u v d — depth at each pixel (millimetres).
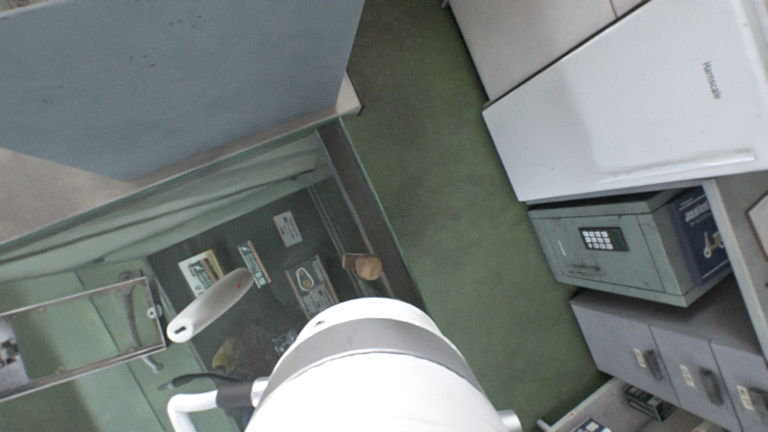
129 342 1045
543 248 1463
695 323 1040
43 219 268
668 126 773
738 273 809
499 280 1411
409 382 64
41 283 990
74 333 1008
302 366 78
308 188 798
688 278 989
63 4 110
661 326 1092
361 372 67
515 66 1146
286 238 524
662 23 699
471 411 62
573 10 888
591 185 1035
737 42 612
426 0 1357
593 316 1350
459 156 1377
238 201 562
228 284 226
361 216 347
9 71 125
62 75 138
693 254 966
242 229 761
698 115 713
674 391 1148
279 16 165
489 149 1417
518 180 1338
